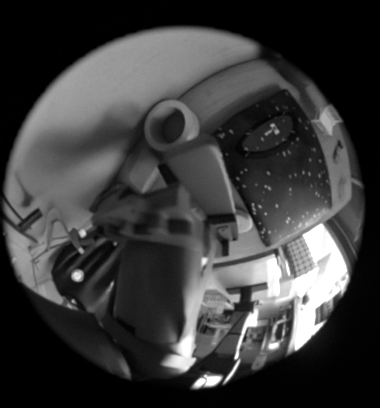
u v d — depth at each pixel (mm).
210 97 137
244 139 143
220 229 75
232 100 126
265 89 81
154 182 278
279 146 120
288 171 131
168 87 116
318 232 669
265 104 93
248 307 245
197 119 166
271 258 249
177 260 51
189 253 56
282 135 108
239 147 153
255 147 142
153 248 51
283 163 130
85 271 394
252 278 314
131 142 229
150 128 174
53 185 112
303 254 648
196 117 162
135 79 69
